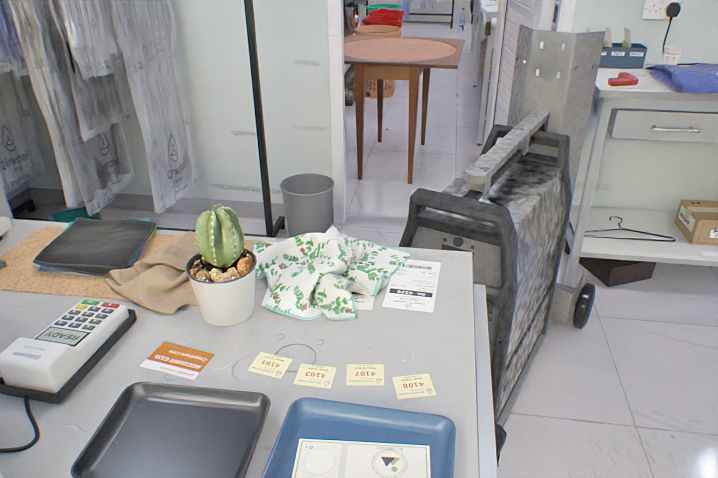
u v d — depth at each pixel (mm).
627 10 2413
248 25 2373
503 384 1637
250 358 804
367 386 755
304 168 2997
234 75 2809
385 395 741
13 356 723
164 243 1082
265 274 977
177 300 910
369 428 688
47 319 884
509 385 1732
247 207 3165
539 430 1869
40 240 1094
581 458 1772
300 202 2772
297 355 809
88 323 813
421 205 1393
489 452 707
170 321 878
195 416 706
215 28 2711
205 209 3213
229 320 860
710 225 2422
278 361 797
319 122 2861
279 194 3095
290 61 2734
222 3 2650
